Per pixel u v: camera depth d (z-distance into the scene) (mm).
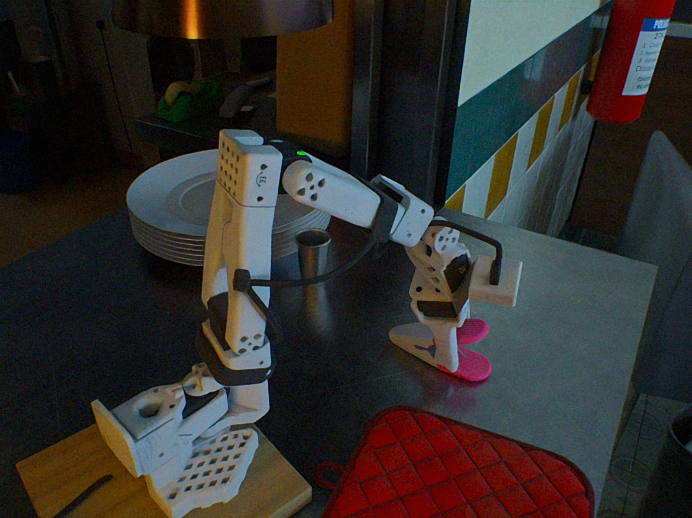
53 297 648
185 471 415
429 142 764
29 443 476
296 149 365
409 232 418
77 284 670
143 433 376
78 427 491
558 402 522
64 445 452
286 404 517
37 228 2574
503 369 558
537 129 1291
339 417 504
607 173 2239
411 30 751
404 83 792
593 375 553
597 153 2224
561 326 616
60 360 561
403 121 821
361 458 455
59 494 415
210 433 437
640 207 1602
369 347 583
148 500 412
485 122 913
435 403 520
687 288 1180
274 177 337
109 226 788
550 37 1139
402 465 449
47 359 562
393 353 576
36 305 635
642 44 1492
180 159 827
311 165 343
